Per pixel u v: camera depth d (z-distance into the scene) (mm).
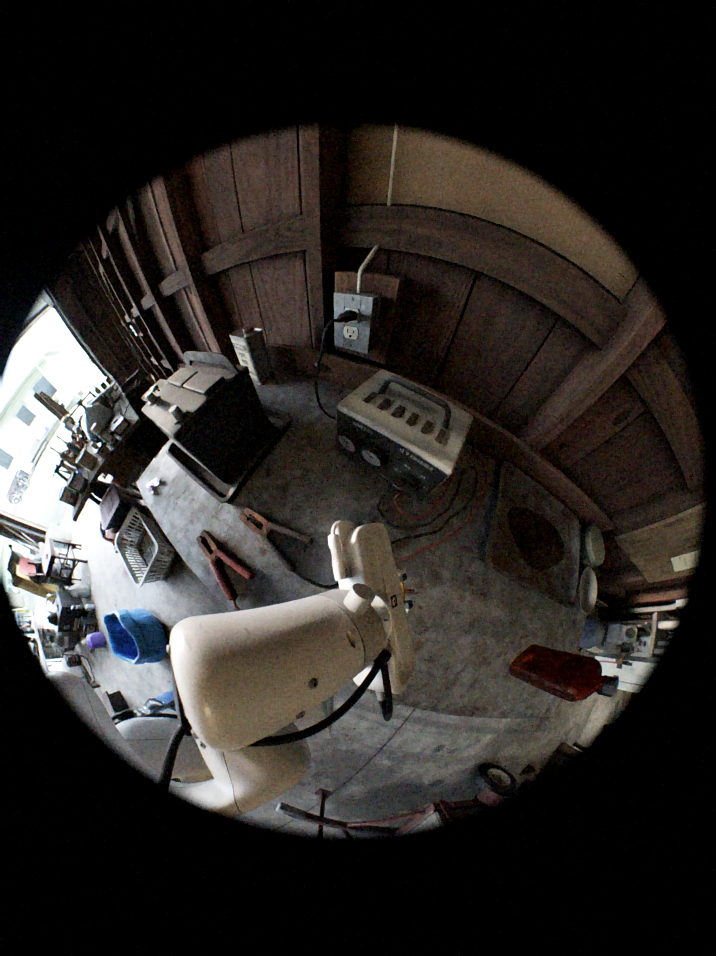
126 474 934
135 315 652
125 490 1043
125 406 807
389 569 194
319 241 184
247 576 257
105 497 804
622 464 183
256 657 54
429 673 205
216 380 233
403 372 468
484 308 225
